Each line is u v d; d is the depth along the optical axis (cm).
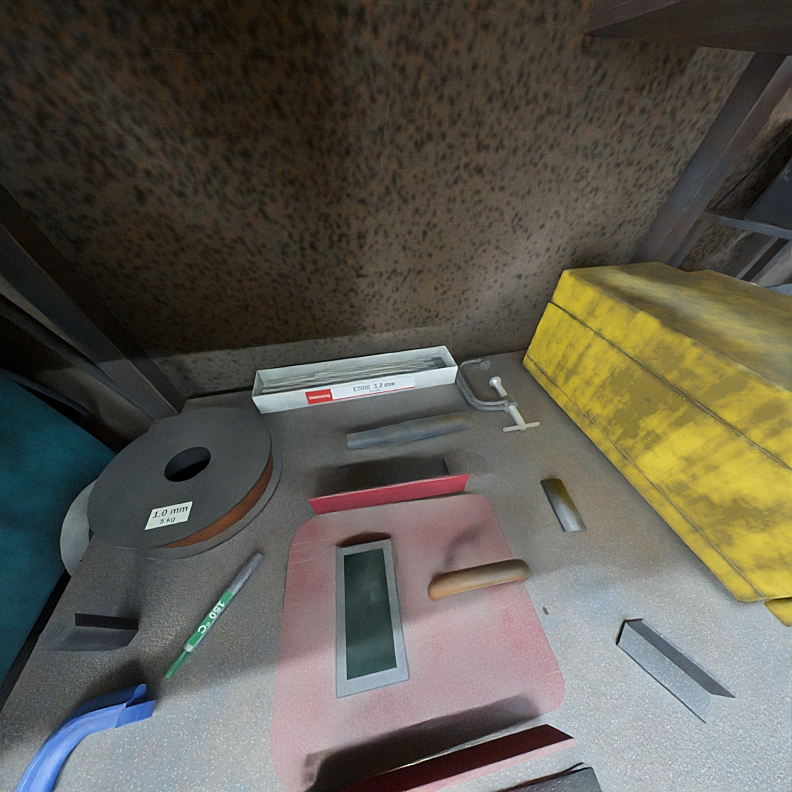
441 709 22.4
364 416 45.6
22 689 23.1
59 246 35.2
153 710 22.3
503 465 39.3
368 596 26.8
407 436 40.0
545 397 49.6
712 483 27.5
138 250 37.4
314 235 41.3
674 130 43.0
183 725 21.8
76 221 33.9
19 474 35.3
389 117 34.1
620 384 35.1
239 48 27.8
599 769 20.6
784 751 21.3
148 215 35.1
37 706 22.4
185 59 27.5
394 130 35.1
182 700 22.8
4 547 32.6
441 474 38.1
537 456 40.5
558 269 56.3
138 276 39.6
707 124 43.5
